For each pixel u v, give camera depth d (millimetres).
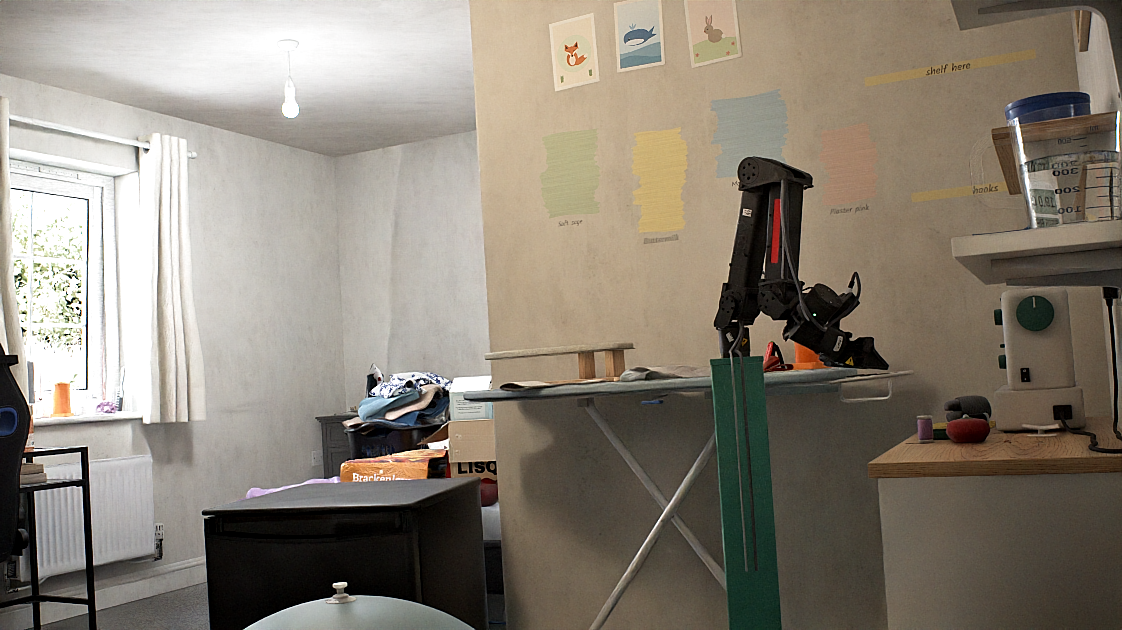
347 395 6178
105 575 4520
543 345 3076
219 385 5258
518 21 3149
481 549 3033
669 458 2888
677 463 2877
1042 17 2488
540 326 3083
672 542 2876
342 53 4347
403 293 6019
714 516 2825
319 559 2504
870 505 2639
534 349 2868
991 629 1365
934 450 1556
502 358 2929
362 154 6184
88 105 4658
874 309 2651
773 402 2762
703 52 2879
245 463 5375
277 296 5713
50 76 4350
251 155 5618
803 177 1982
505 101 3161
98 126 4700
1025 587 1348
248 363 5462
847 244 2687
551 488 3050
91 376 4841
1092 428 1741
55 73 4316
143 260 4802
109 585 4517
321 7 3804
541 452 3068
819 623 2687
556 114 3081
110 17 3738
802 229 2741
